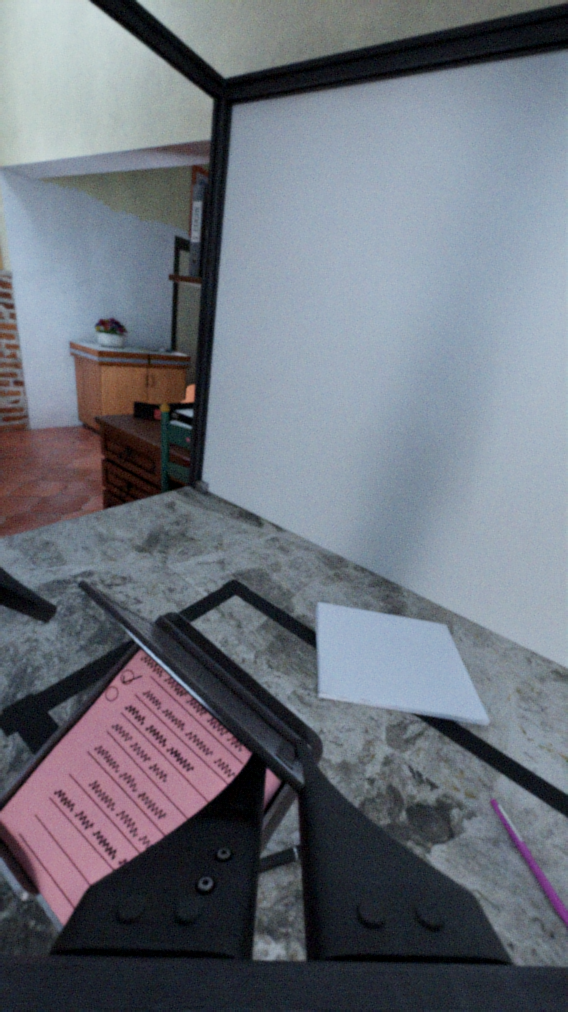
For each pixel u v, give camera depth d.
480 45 0.534
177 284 4.210
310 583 0.816
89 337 3.665
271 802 0.143
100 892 0.065
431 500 0.773
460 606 0.797
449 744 0.530
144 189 3.549
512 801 0.474
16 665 0.528
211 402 1.051
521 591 0.721
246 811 0.088
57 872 0.132
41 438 3.404
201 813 0.087
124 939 0.057
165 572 0.768
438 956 0.055
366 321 0.753
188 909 0.061
